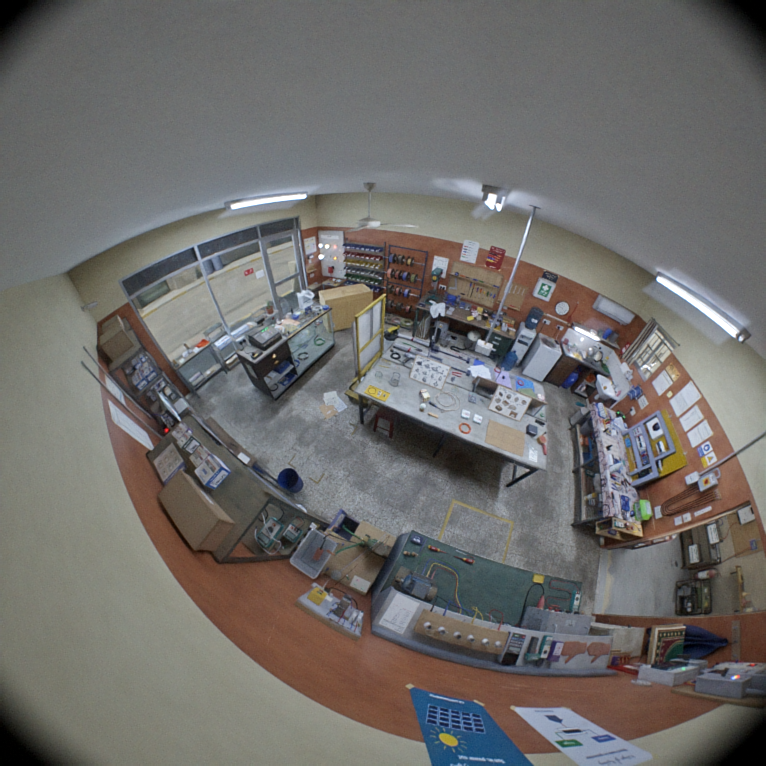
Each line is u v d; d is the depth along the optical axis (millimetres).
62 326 490
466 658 513
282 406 3223
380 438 2929
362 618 715
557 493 2258
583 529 1819
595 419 2334
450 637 613
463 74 79
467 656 534
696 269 248
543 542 1821
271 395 3121
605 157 121
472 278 3725
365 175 977
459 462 2688
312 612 581
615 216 368
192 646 138
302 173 760
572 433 2956
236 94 88
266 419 3030
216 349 3351
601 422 2235
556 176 302
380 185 1719
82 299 1104
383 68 84
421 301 4064
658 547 1198
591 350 3009
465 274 3742
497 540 1930
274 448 2709
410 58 68
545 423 2192
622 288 2254
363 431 2997
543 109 93
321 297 4224
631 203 209
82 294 1084
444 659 500
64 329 506
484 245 3225
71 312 688
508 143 224
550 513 2074
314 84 105
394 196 3304
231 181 592
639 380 2074
